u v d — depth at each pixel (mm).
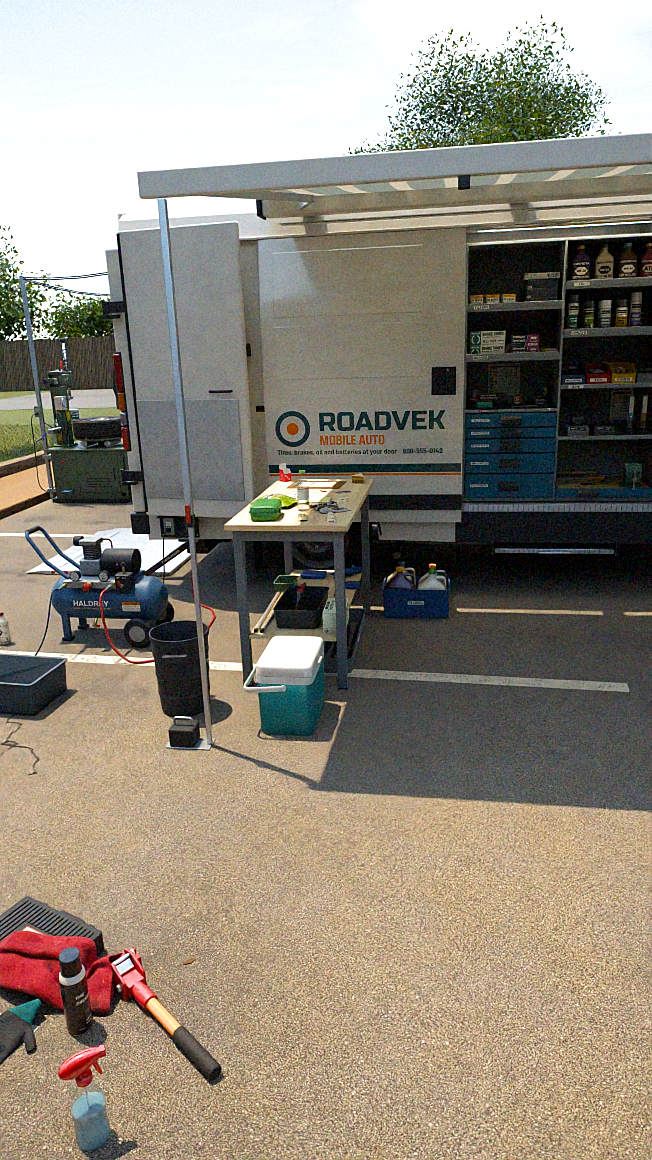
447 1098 1821
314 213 4572
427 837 2759
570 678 3956
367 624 4790
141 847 2764
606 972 2157
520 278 5213
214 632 4754
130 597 4548
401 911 2412
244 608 3886
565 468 5530
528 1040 1961
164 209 2793
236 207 4909
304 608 4187
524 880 2527
